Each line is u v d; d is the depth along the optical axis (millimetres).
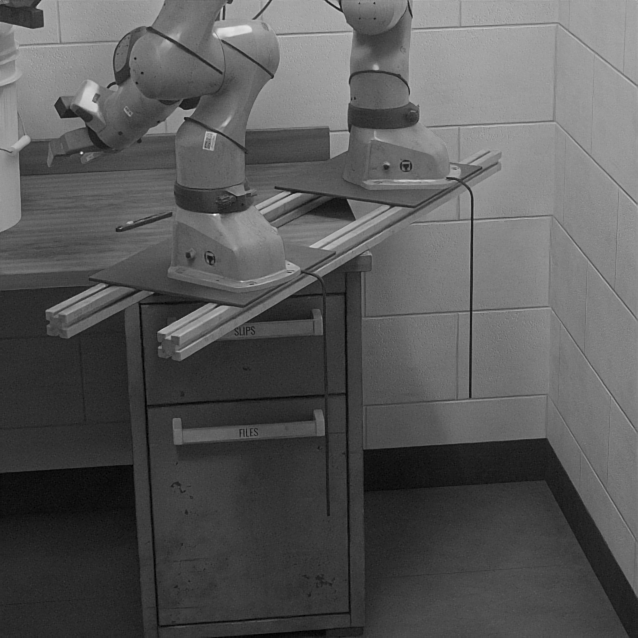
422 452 3953
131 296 2867
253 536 3290
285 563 3316
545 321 3885
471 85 3689
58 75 3588
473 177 3479
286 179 3554
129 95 2984
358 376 3205
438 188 3300
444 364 3892
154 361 3153
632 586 3331
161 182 3551
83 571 3650
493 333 3881
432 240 3793
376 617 3451
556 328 3831
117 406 3841
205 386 3180
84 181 3569
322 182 3356
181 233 2845
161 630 3335
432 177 3316
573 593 3524
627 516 3339
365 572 3622
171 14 2717
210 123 2802
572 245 3648
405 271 3810
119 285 2836
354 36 3326
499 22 3651
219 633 3350
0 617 3480
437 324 3859
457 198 3768
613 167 3302
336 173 3413
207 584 3313
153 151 3631
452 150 3731
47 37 3560
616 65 3243
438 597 3520
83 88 3053
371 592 3544
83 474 3881
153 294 3111
